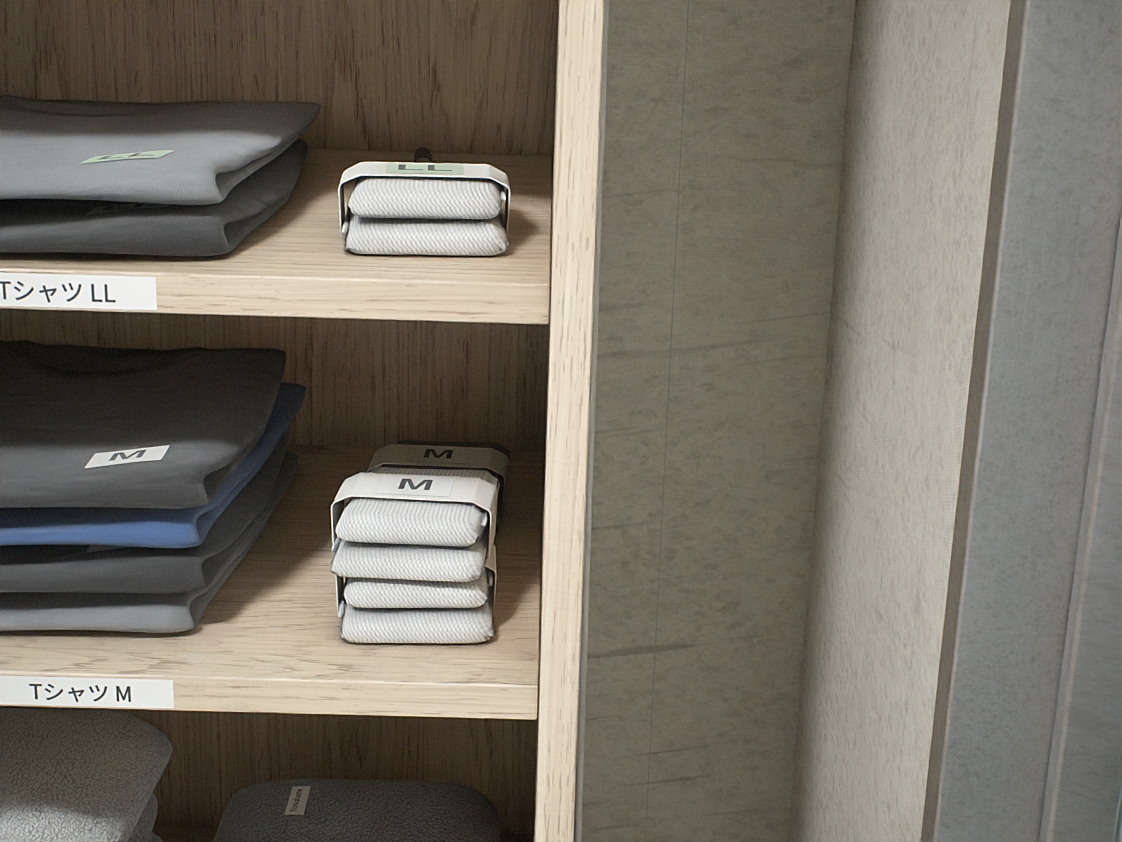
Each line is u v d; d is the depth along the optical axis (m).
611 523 1.151
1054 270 0.690
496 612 0.887
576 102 0.721
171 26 1.044
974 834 0.768
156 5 1.040
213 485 0.842
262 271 0.757
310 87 1.056
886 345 0.923
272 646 0.841
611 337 1.111
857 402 1.003
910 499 0.853
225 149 0.814
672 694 1.190
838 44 1.055
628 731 1.198
